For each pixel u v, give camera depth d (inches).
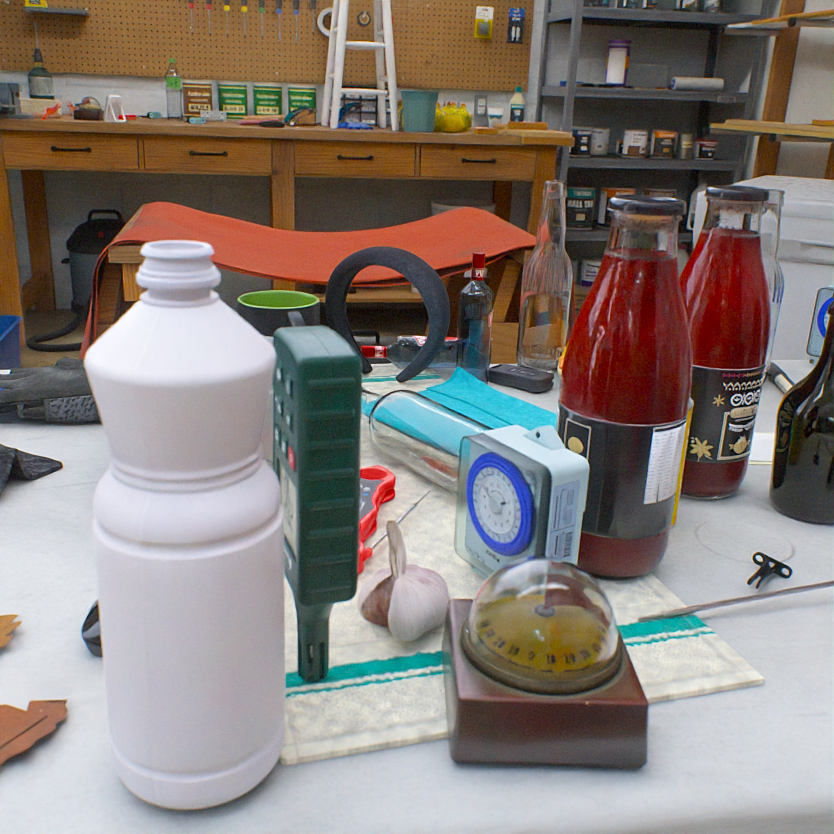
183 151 142.10
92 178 166.64
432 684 20.42
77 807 16.89
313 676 20.19
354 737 18.67
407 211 178.05
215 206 171.77
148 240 78.76
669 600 24.22
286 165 145.48
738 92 162.77
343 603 23.47
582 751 17.97
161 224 88.34
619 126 179.36
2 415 36.01
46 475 30.77
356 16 164.07
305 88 161.23
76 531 27.06
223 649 15.51
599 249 187.16
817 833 18.19
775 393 42.44
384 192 176.09
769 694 20.86
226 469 14.95
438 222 105.91
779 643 22.83
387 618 22.10
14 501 28.82
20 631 22.12
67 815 16.70
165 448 14.40
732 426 29.66
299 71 165.56
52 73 159.87
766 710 20.31
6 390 34.66
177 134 138.73
